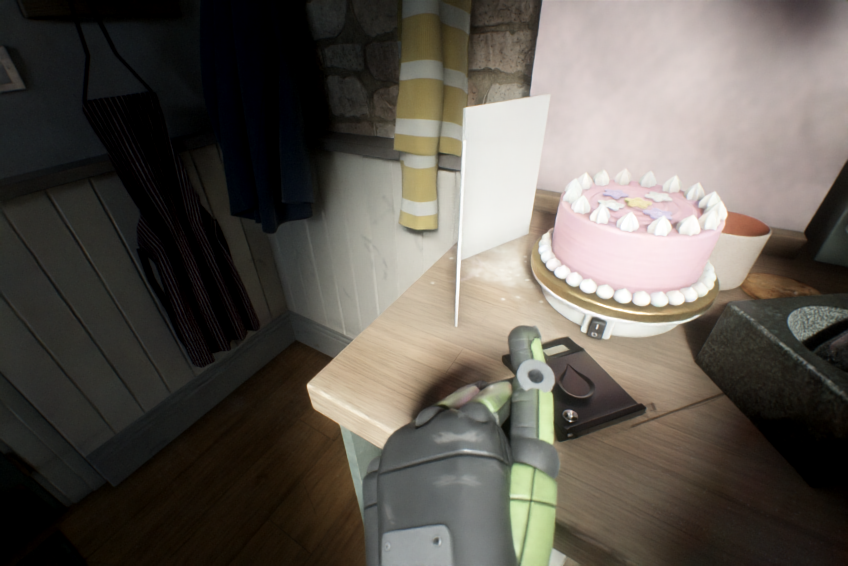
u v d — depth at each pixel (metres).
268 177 0.946
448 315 0.456
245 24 0.803
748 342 0.317
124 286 1.081
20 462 1.024
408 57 0.682
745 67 0.476
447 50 0.728
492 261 0.554
